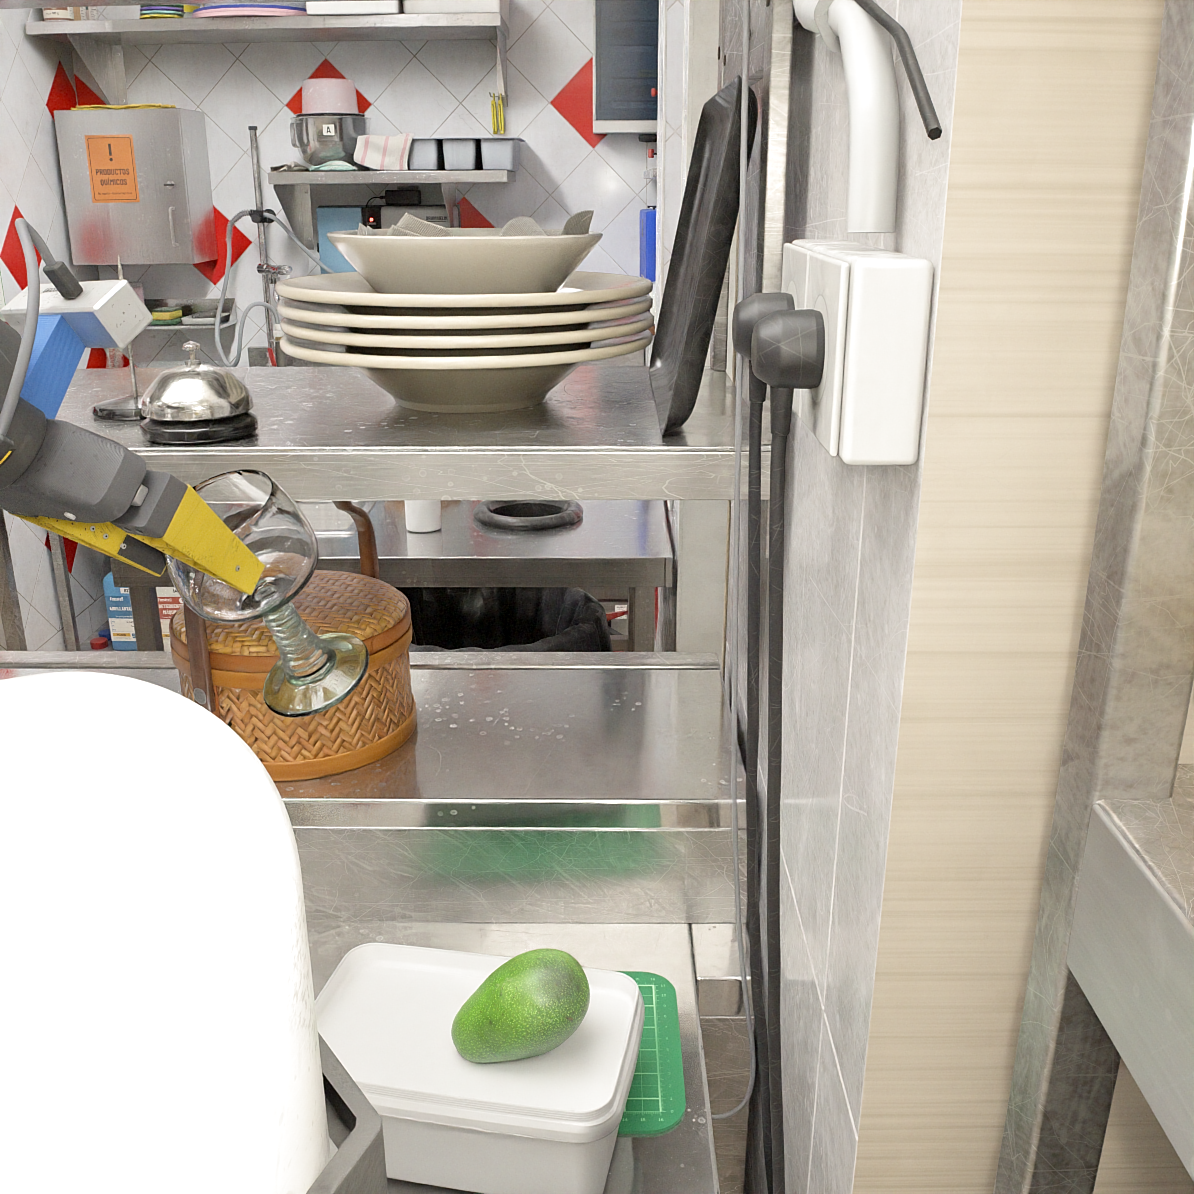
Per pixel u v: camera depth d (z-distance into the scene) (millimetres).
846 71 543
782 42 753
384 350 924
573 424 916
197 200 3714
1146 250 359
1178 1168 638
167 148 3568
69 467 560
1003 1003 600
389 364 864
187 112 3613
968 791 559
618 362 3999
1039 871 574
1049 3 445
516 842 1014
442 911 1038
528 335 864
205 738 163
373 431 894
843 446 512
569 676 1248
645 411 968
